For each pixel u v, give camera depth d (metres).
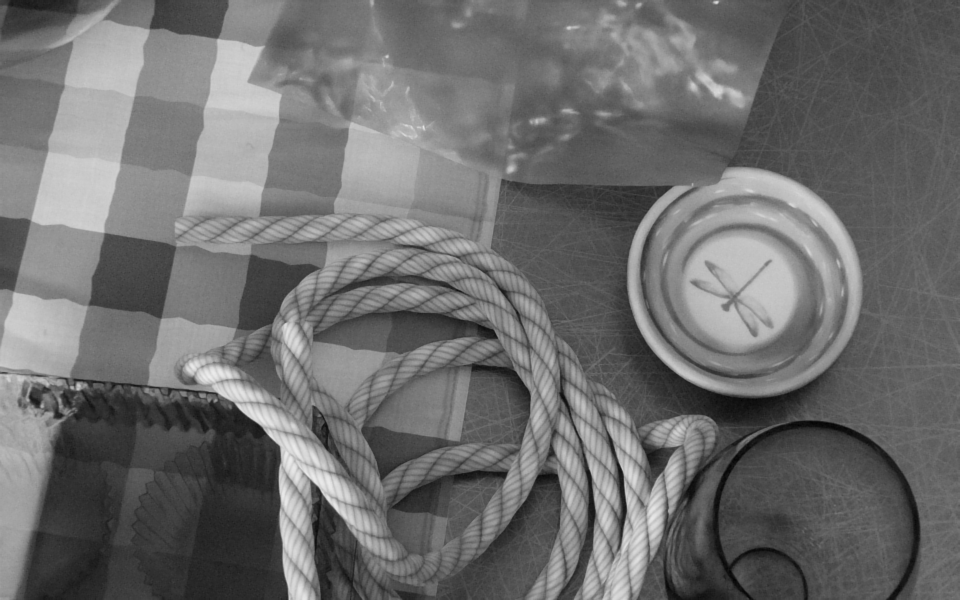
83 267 0.840
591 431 0.800
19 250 0.842
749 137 0.869
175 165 0.856
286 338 0.723
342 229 0.838
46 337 0.830
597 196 0.858
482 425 0.824
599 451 0.798
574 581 0.804
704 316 0.833
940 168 0.866
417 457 0.818
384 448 0.819
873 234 0.856
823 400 0.831
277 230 0.836
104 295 0.837
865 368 0.836
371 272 0.833
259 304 0.837
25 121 0.861
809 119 0.872
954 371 0.837
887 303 0.846
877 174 0.865
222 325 0.834
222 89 0.868
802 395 0.832
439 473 0.807
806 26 0.887
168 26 0.877
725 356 0.826
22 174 0.853
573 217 0.854
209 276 0.841
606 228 0.853
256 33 0.877
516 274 0.824
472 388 0.829
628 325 0.839
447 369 0.830
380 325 0.836
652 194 0.859
